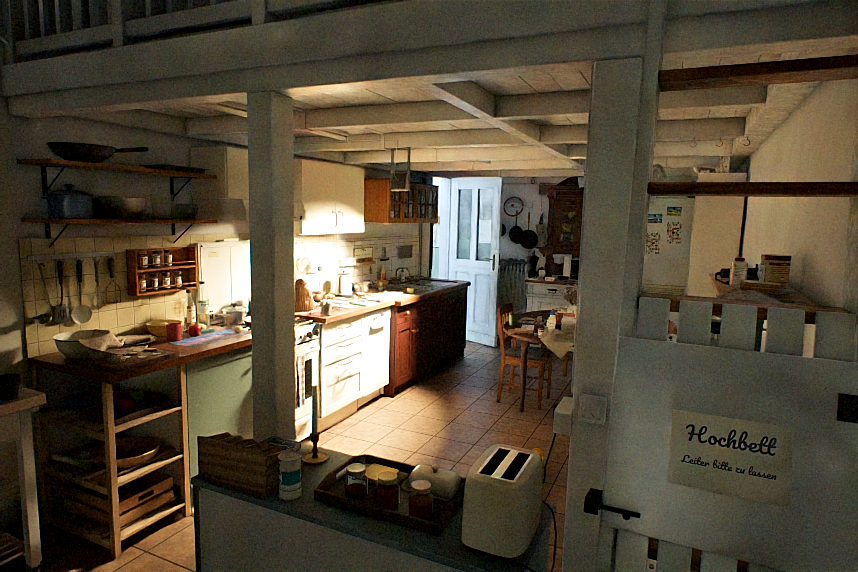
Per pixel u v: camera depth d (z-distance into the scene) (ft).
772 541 3.346
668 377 3.686
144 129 10.593
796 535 3.300
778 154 8.282
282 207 6.612
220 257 12.468
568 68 5.060
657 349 3.734
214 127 10.867
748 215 11.592
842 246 4.502
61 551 8.763
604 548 3.790
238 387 10.783
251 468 5.259
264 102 6.350
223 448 5.392
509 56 5.081
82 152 8.696
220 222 12.522
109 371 8.349
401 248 20.391
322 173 14.123
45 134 8.993
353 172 15.417
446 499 5.140
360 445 13.071
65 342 8.769
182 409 9.547
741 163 13.834
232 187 11.381
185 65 6.713
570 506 5.314
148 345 9.995
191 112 10.522
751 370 3.493
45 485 9.258
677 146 12.532
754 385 3.477
